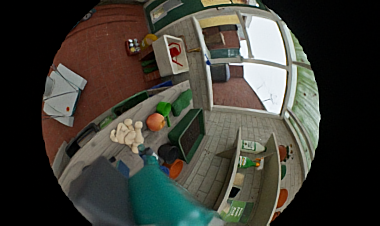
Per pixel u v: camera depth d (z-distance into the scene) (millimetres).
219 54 3434
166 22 752
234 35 2267
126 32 639
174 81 1317
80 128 466
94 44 356
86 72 432
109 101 783
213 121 1014
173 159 433
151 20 775
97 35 311
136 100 991
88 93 527
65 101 207
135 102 987
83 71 391
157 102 389
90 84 523
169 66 774
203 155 654
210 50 3547
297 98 258
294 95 313
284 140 379
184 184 471
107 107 771
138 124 236
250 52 500
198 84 1127
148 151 89
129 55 827
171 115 488
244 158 401
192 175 523
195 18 552
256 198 190
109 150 213
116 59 715
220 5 272
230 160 535
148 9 584
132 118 292
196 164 597
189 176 521
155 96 373
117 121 241
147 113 350
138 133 245
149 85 1261
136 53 880
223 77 2788
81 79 347
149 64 1146
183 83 547
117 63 747
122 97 927
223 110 1140
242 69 3159
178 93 516
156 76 985
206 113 1210
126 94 969
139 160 327
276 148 272
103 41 442
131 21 581
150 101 354
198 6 401
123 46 717
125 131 213
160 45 665
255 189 252
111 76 735
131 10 417
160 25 820
